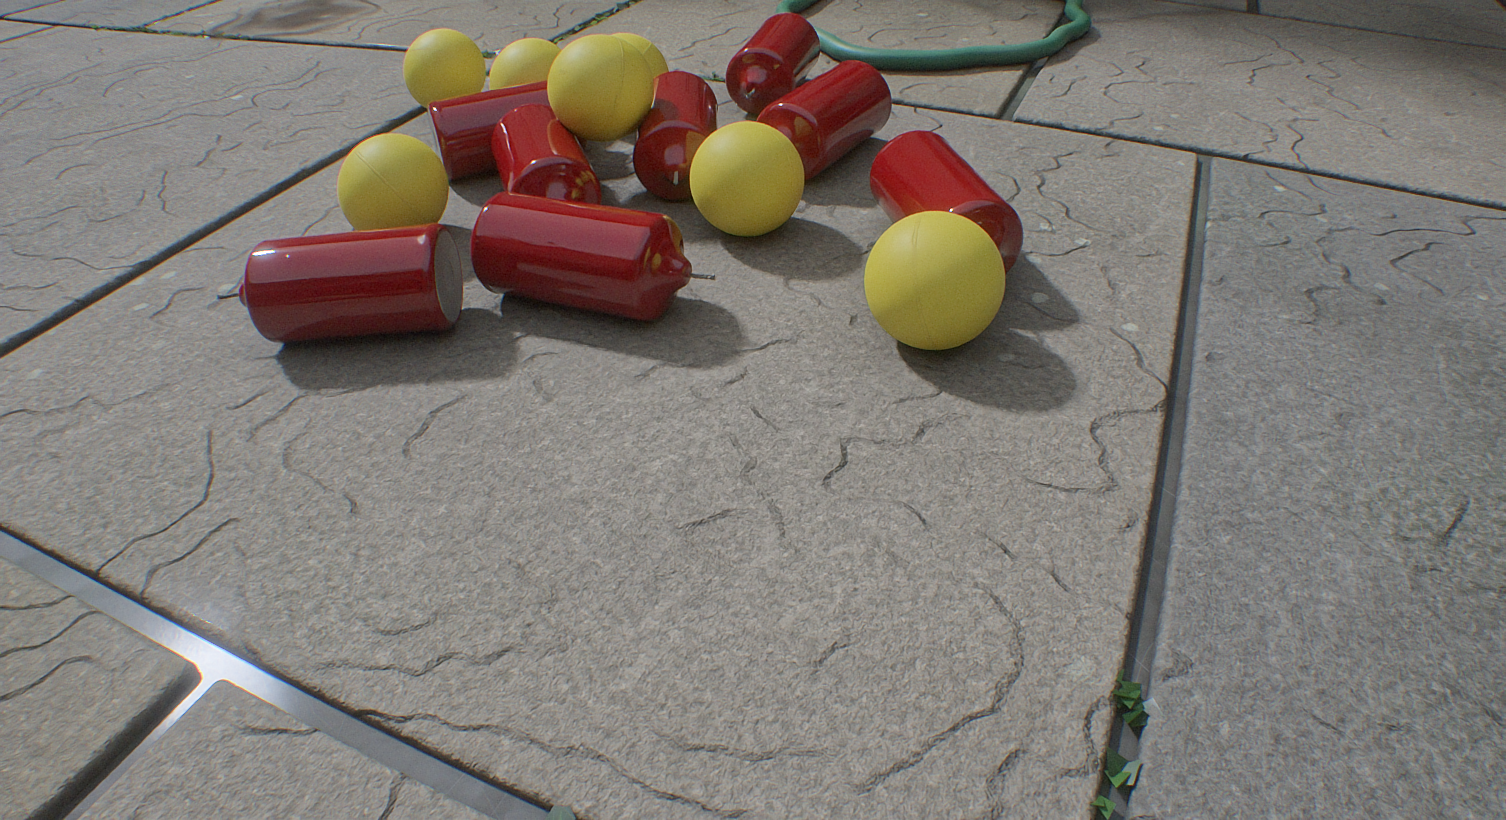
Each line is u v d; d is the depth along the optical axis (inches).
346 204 20.12
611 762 11.01
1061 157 24.76
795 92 22.94
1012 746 11.08
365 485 14.96
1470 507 13.99
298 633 12.54
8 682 11.77
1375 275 19.80
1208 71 30.87
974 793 10.60
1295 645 12.05
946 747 11.10
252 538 14.00
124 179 25.74
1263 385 16.64
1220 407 16.15
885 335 18.08
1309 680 11.59
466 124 22.98
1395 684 11.46
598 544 13.88
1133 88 29.30
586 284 17.63
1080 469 14.97
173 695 11.85
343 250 17.10
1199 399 16.35
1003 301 19.00
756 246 20.97
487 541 13.95
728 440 15.71
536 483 14.95
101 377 17.60
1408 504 14.09
